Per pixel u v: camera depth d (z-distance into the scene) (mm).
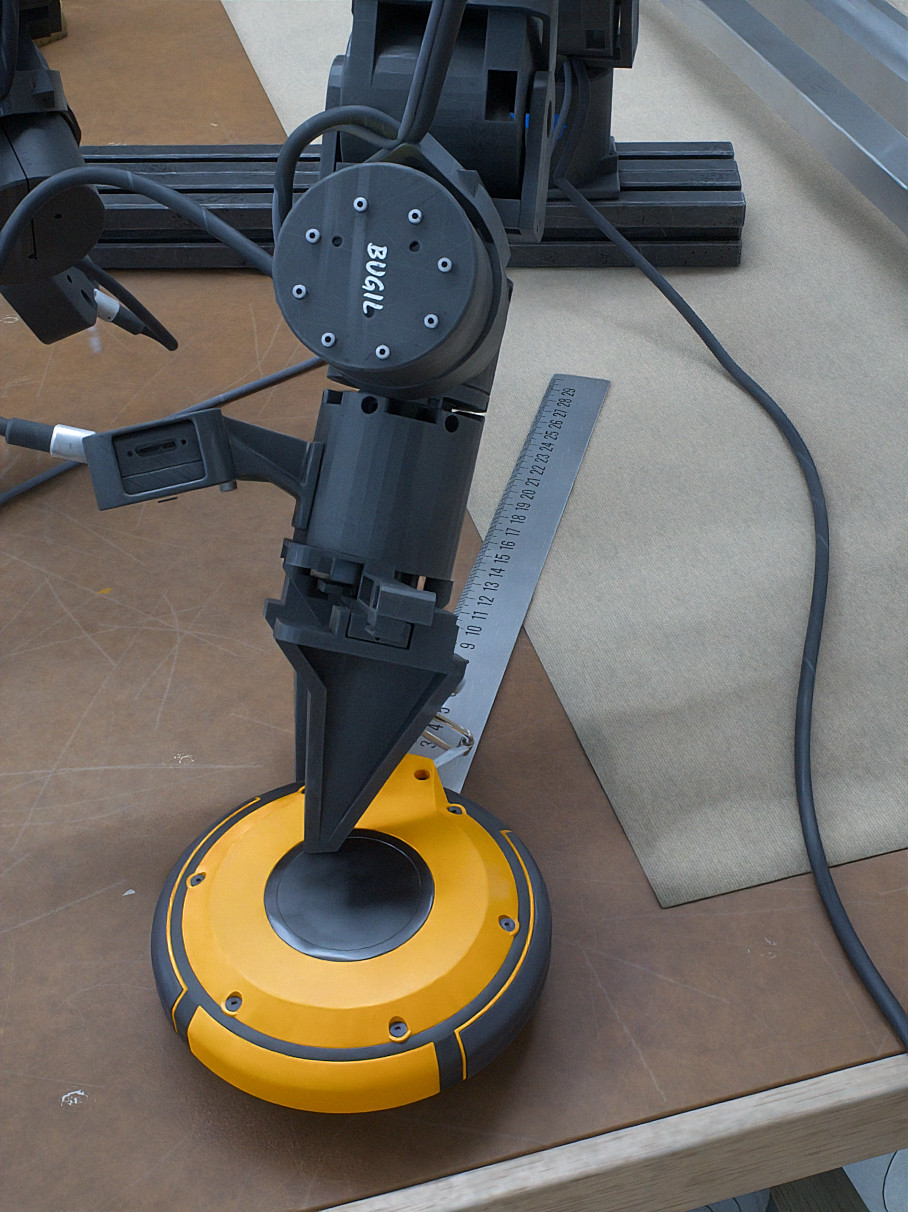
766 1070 529
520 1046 538
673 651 683
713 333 875
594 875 593
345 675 535
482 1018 505
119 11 1254
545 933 532
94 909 586
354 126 503
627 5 830
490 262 514
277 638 508
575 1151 510
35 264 655
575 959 565
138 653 690
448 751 613
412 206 479
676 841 603
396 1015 499
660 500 763
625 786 625
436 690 523
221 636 697
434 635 511
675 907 581
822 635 688
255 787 630
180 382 851
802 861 595
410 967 510
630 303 901
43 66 629
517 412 821
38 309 734
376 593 497
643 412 819
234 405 833
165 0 1270
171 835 612
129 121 1100
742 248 945
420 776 578
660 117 1083
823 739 642
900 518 748
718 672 672
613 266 930
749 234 958
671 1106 520
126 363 866
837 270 921
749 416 814
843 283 910
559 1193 506
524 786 627
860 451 789
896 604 703
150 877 597
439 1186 501
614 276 924
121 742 650
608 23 822
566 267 933
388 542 541
